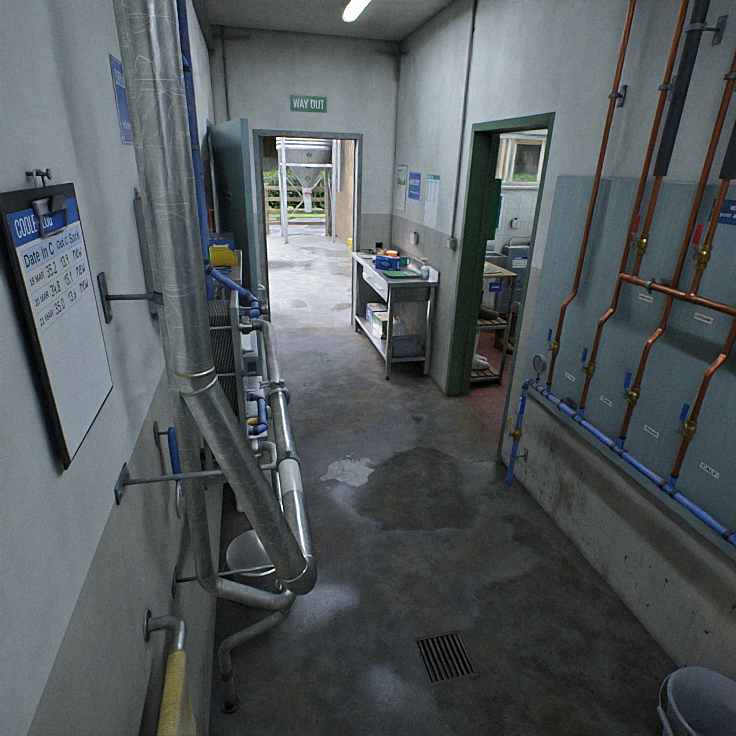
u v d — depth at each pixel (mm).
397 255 5038
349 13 3521
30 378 524
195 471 948
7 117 511
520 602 2184
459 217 3629
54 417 546
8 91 517
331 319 5992
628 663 1929
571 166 2354
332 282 7809
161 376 1243
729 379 1618
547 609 2154
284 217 11073
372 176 5096
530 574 2336
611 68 2062
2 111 501
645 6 1872
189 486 956
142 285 1094
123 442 861
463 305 3806
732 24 1550
